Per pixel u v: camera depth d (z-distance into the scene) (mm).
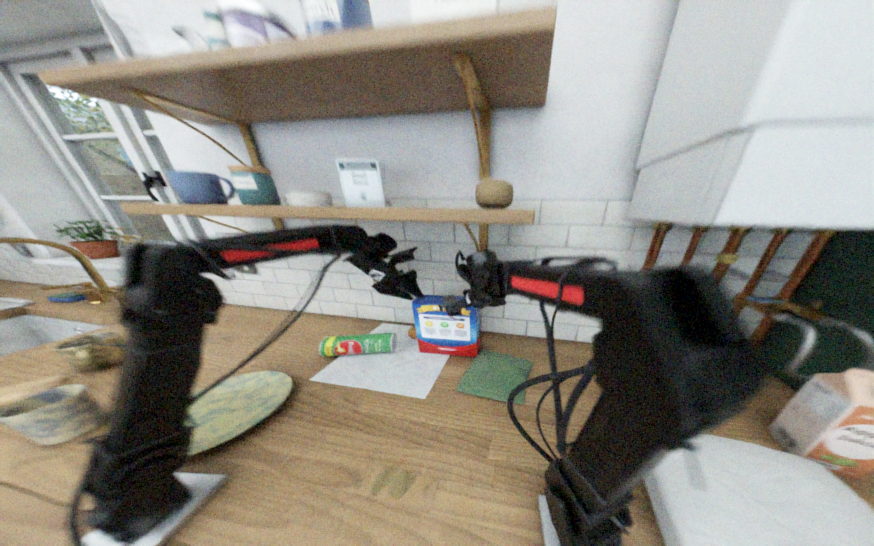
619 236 571
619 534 252
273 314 868
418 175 604
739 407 141
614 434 175
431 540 287
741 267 550
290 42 330
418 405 481
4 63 900
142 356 257
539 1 432
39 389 457
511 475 357
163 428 279
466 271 495
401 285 516
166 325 269
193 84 418
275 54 339
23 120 960
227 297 933
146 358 259
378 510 314
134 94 451
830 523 268
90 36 774
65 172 1044
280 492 332
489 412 467
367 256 504
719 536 254
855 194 237
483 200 435
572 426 439
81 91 451
